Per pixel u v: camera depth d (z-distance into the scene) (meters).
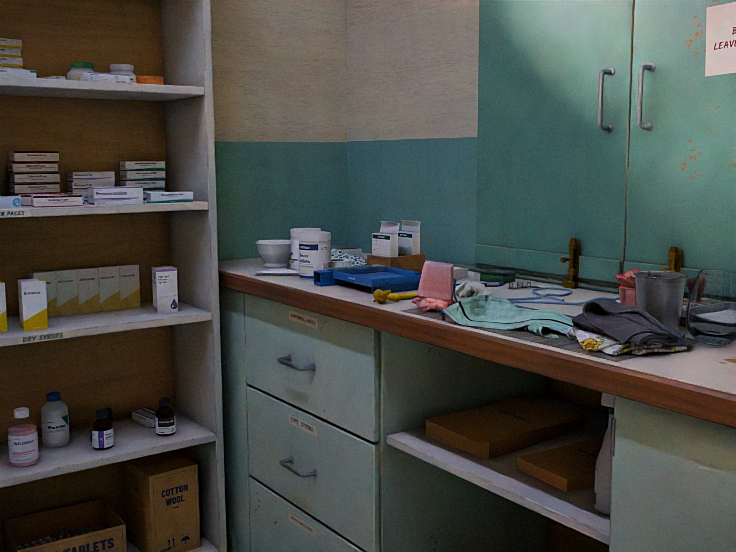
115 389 2.288
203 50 2.051
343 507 1.826
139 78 2.017
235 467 2.274
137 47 2.221
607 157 1.786
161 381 2.365
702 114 1.595
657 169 1.687
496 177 2.068
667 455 1.127
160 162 2.209
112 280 2.176
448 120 2.251
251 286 2.035
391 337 1.700
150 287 2.316
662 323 1.285
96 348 2.244
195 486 2.215
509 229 2.046
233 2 2.378
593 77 1.799
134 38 2.214
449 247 2.291
